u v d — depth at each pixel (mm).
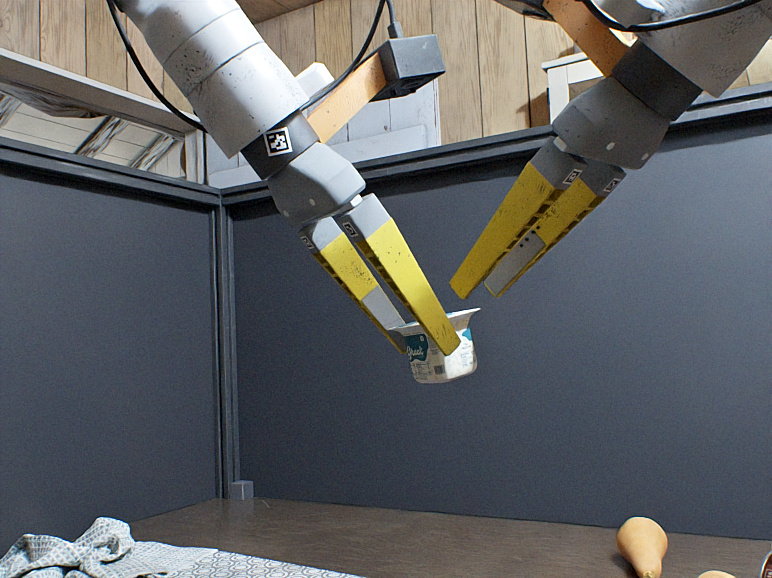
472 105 2019
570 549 1106
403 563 1073
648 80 444
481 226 1366
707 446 1152
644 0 405
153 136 7139
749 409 1124
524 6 512
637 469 1205
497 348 1339
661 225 1202
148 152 7207
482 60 2010
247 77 487
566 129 454
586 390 1253
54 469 1277
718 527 1139
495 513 1327
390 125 1974
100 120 6593
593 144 449
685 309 1178
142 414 1457
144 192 1486
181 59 485
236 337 1659
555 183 471
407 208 1448
